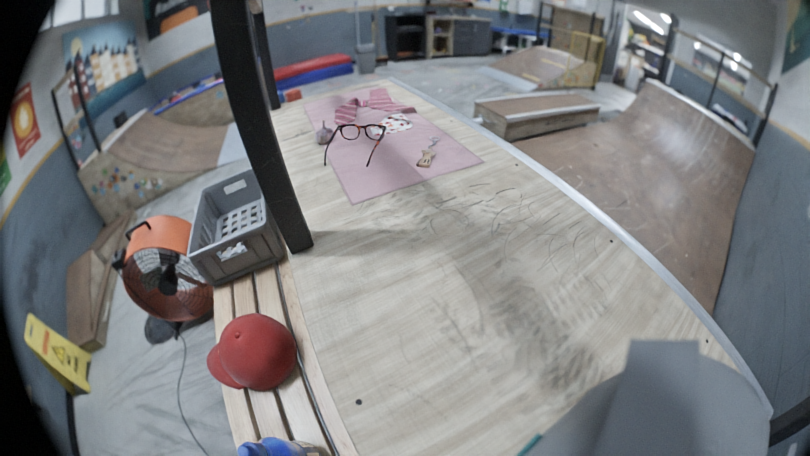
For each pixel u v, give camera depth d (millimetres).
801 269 239
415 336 338
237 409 412
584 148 2021
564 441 133
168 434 526
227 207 843
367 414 262
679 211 1484
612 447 88
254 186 867
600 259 429
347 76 3914
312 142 720
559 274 409
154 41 2056
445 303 375
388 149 675
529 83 3527
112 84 1320
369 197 536
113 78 1312
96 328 626
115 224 1234
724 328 655
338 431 422
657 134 2306
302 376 509
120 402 492
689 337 298
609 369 289
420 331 344
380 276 405
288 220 383
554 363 306
